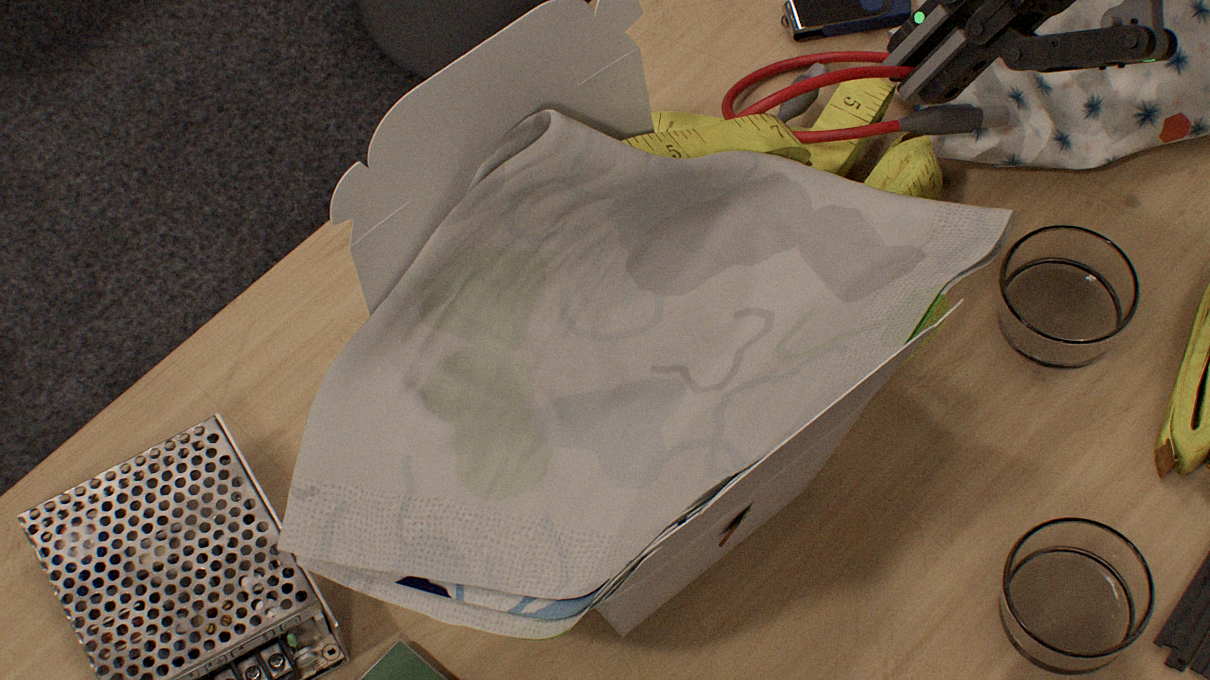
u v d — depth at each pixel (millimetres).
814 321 702
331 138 1816
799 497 781
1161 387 803
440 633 755
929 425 796
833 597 761
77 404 1686
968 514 777
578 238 709
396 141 650
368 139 1815
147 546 742
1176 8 847
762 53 887
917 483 784
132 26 1881
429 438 688
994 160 839
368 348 696
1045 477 784
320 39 1871
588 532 670
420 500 683
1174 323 818
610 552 662
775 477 685
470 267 703
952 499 780
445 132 664
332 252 838
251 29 1878
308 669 741
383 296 692
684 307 728
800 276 719
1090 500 779
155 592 726
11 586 766
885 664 747
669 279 732
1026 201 847
